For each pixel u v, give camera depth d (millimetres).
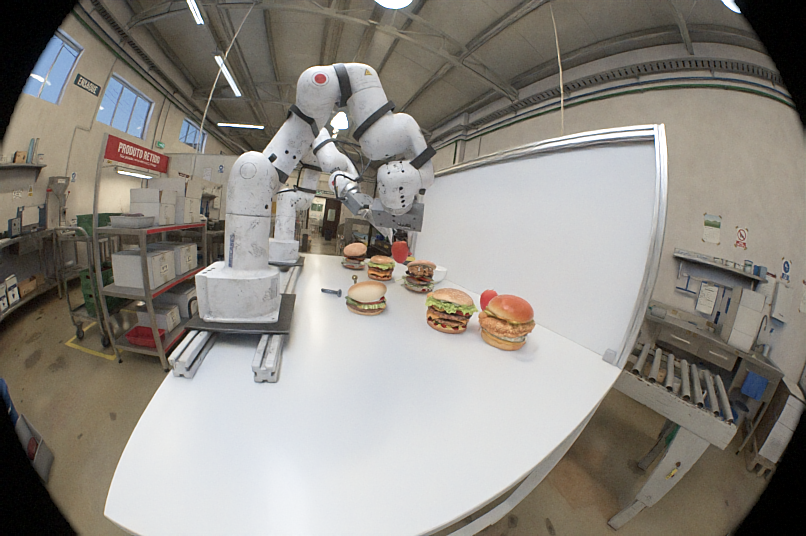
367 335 408
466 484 141
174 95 2448
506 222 741
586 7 985
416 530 97
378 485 135
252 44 2513
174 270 1082
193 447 106
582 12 1098
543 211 598
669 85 869
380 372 303
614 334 381
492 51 2582
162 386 146
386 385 276
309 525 86
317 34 2757
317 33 2727
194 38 1600
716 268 822
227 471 103
